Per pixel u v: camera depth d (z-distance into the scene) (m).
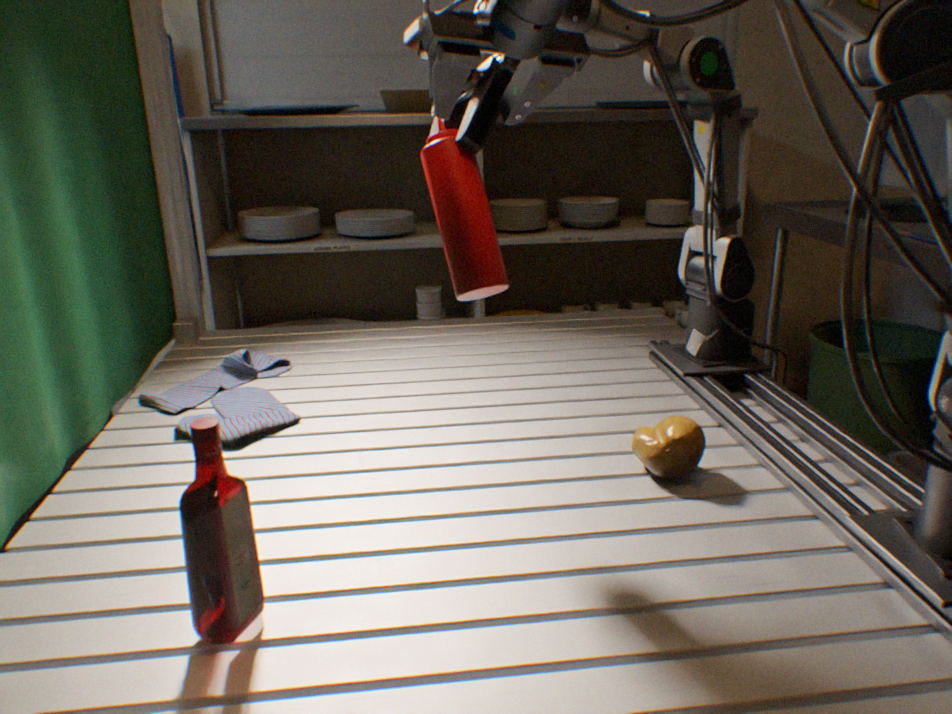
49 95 0.914
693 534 0.737
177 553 0.721
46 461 0.846
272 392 1.118
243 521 0.592
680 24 0.537
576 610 0.631
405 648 0.590
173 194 1.312
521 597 0.649
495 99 0.786
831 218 2.129
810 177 2.857
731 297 1.054
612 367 1.198
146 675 0.567
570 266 2.856
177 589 0.667
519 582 0.669
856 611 0.624
